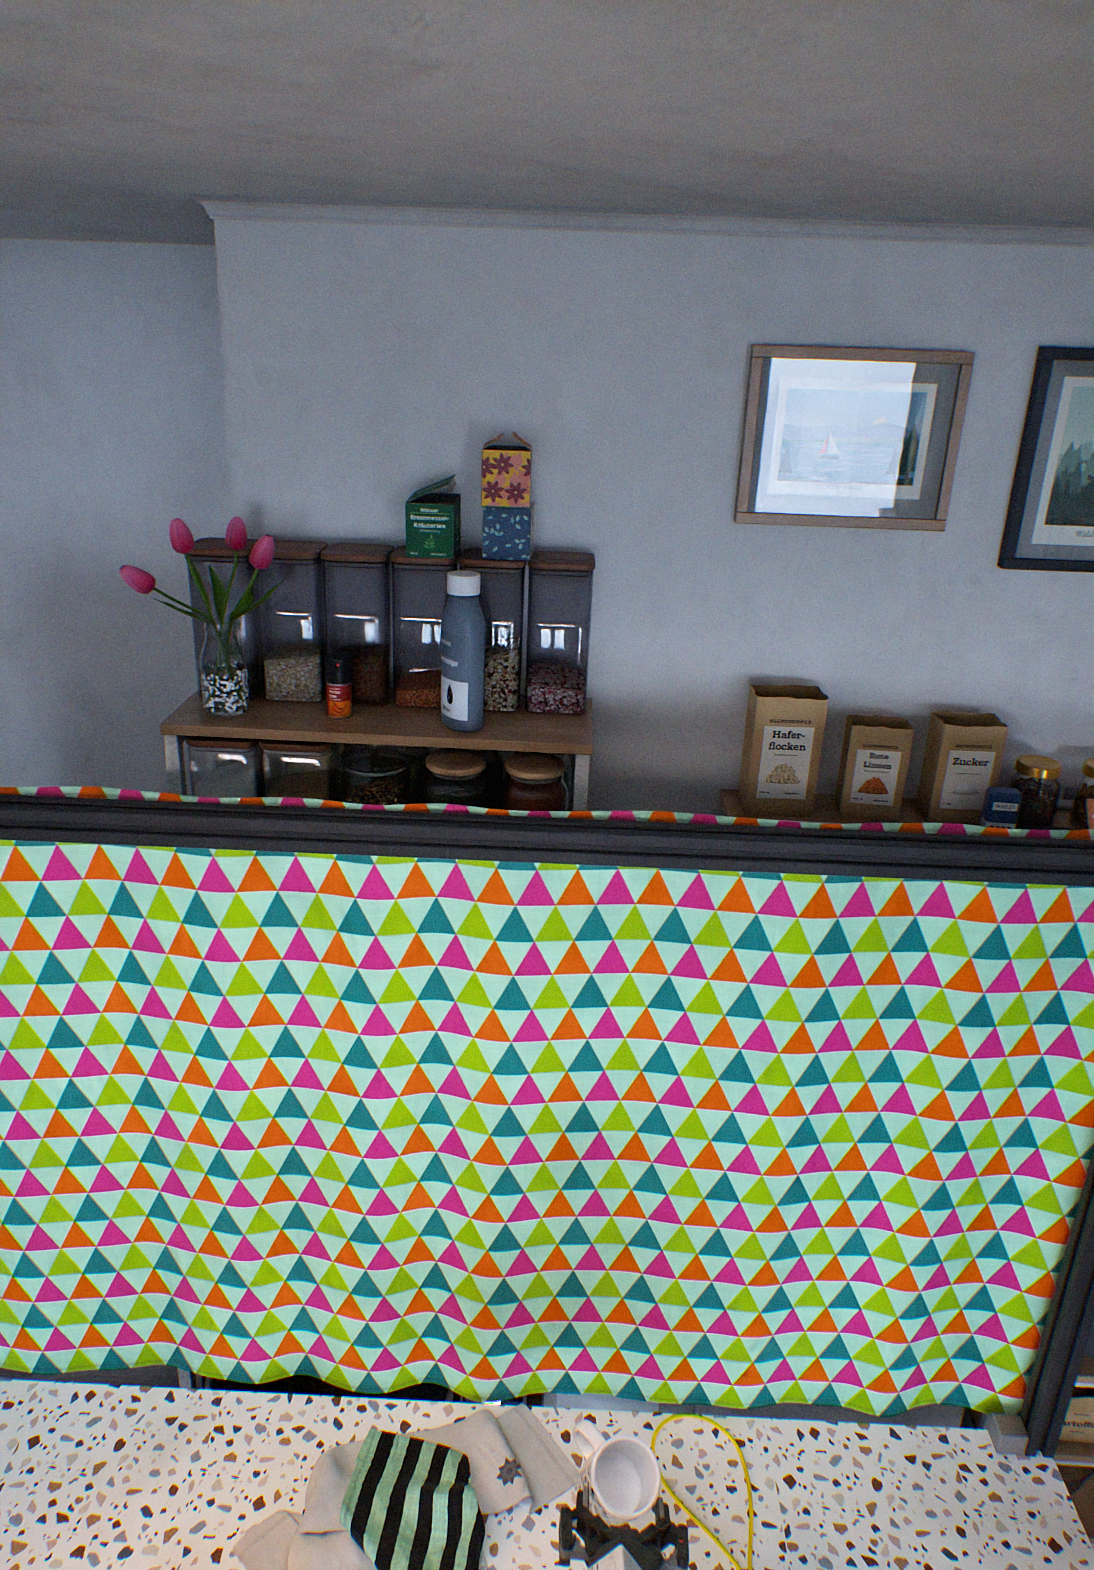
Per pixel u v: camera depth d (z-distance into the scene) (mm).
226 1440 1542
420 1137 1463
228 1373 1625
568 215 1459
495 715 1599
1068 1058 1393
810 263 1478
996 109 775
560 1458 1531
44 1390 1605
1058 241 1450
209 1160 1480
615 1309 1567
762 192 1247
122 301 2450
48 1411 1574
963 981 1345
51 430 2561
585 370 1541
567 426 1570
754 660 1683
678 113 827
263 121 918
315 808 1259
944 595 1632
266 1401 1600
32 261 2428
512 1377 1601
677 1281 1533
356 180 1264
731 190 1239
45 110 902
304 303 1527
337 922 1338
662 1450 1549
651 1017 1388
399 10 585
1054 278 1470
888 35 600
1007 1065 1395
